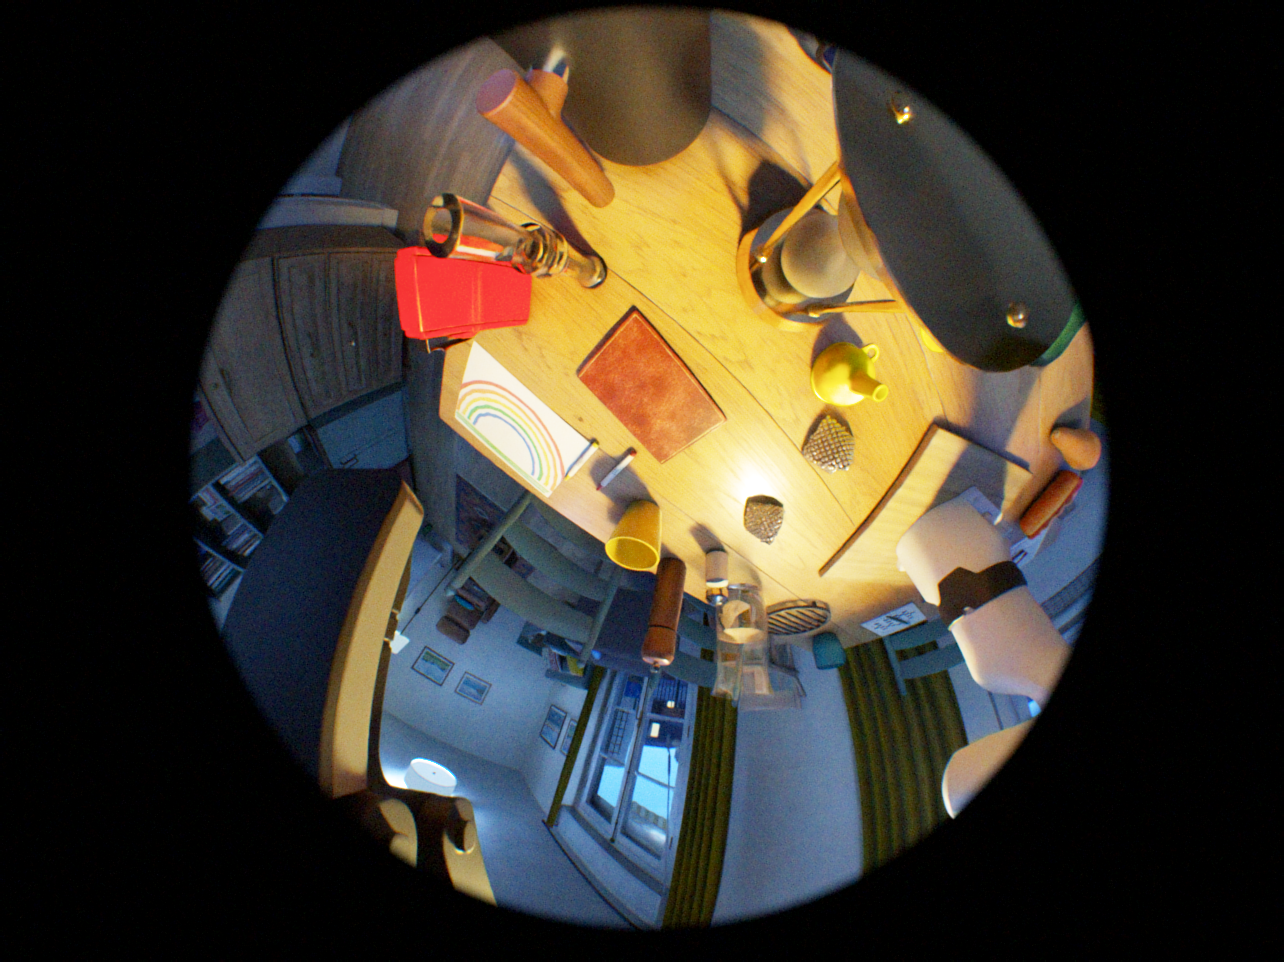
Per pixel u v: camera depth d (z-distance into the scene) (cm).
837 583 35.2
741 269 14.9
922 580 20.9
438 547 261.9
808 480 25.1
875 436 20.1
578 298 19.2
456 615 265.8
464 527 222.2
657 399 23.1
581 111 5.6
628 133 7.4
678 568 37.0
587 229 15.4
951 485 18.7
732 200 12.3
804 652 110.0
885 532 25.1
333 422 76.7
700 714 113.2
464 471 162.1
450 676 231.7
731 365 20.2
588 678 226.4
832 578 32.7
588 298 19.1
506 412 28.5
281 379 37.3
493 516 188.4
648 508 30.6
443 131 34.5
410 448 164.0
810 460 22.4
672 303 18.2
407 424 145.2
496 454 33.5
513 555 217.8
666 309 18.6
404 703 166.1
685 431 24.4
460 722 197.3
